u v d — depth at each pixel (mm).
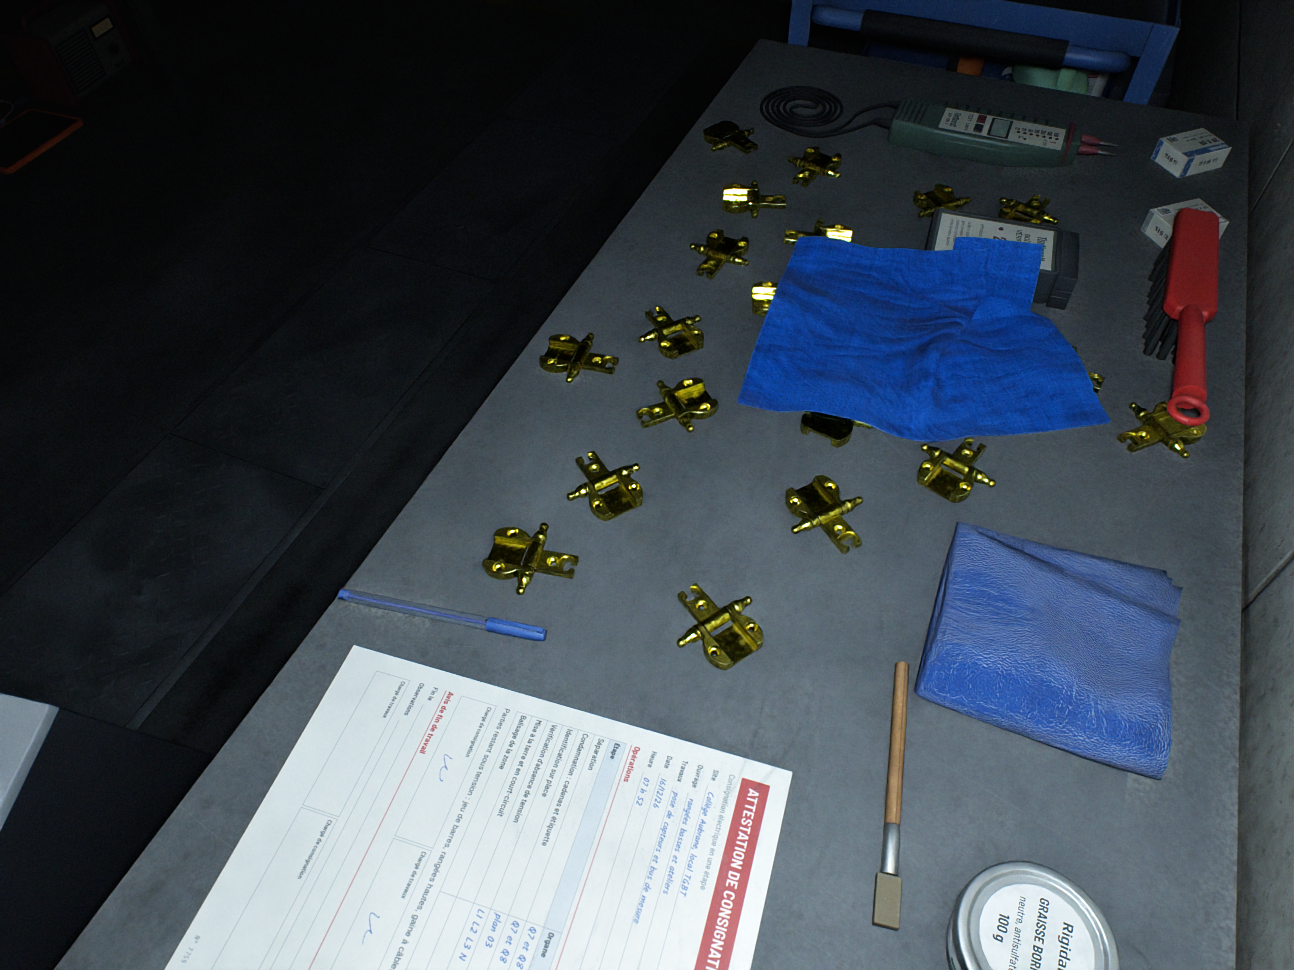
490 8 3184
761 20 3083
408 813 524
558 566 629
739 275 839
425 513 666
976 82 1063
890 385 740
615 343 782
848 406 712
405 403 1933
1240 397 726
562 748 548
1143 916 482
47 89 2387
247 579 1649
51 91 2388
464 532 654
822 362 759
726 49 2951
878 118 984
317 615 1601
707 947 476
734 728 554
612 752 546
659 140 2599
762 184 934
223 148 2616
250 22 3149
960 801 523
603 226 2335
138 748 924
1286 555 578
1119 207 896
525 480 685
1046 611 575
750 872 500
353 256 2268
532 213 2373
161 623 1592
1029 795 525
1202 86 1377
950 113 966
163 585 1644
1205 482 671
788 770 537
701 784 532
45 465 1841
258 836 518
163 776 972
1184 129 987
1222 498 661
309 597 1625
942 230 821
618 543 646
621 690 572
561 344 773
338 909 492
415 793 532
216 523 1733
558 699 569
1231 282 819
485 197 2425
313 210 2406
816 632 596
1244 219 880
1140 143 971
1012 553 608
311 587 1639
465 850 510
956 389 733
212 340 2078
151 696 1502
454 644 596
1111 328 782
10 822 776
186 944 482
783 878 498
